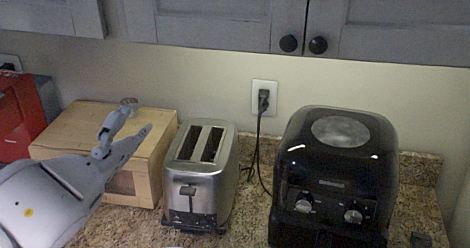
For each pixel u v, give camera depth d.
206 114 1.333
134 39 0.864
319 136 0.957
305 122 1.004
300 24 0.773
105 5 0.862
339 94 1.197
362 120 1.007
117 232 1.142
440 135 1.197
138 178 1.145
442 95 1.136
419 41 0.745
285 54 0.831
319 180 0.897
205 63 1.238
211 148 1.218
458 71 1.095
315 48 0.759
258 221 1.164
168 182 1.059
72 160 0.559
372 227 0.924
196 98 1.309
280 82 1.217
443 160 1.212
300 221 0.977
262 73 1.214
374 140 0.943
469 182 1.219
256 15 0.790
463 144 1.196
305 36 0.783
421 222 1.161
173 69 1.273
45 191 0.493
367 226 0.915
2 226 0.486
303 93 1.219
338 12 0.747
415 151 1.239
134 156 1.123
